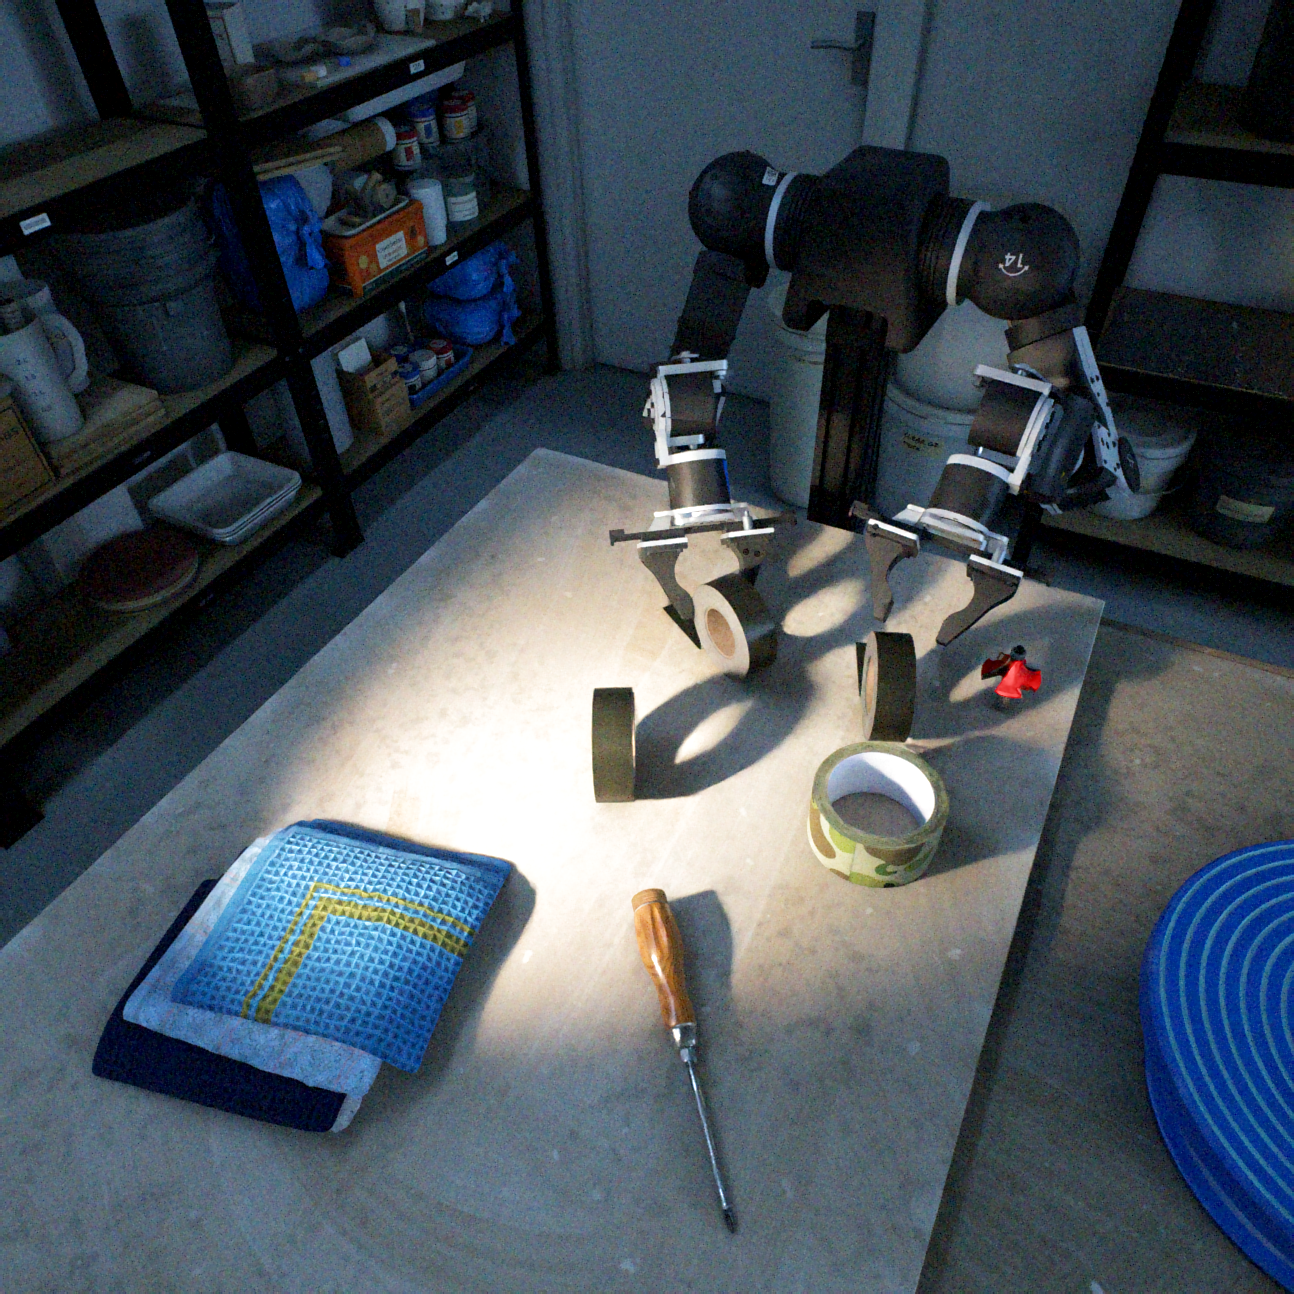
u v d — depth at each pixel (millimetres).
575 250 2943
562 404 3060
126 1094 636
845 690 874
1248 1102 528
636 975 683
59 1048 660
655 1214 574
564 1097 625
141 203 1888
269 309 2067
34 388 1718
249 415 2689
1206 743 839
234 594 2441
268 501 2265
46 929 726
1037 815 769
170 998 633
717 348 1072
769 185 1001
